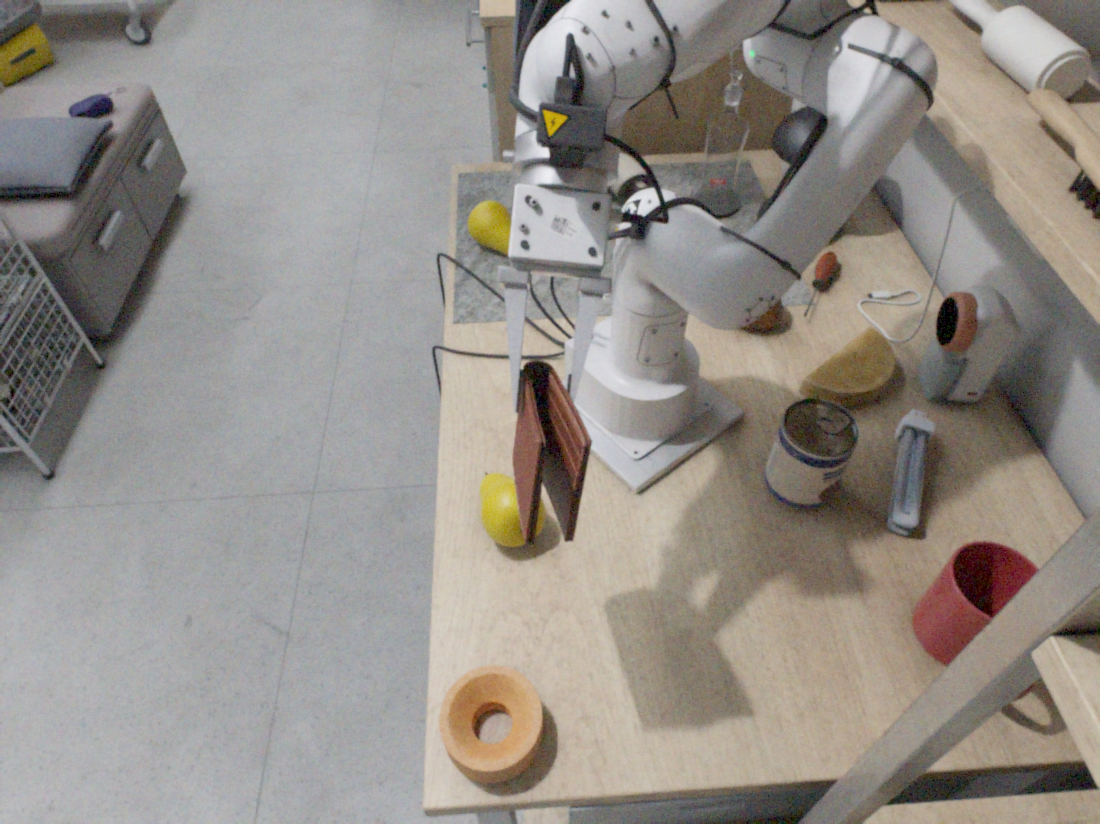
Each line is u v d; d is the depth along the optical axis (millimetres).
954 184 1000
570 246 524
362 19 3741
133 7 3439
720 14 485
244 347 2166
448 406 908
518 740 620
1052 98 656
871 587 741
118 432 1957
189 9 3856
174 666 1536
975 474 831
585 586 745
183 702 1486
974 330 811
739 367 946
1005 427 875
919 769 441
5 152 1969
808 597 734
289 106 3141
